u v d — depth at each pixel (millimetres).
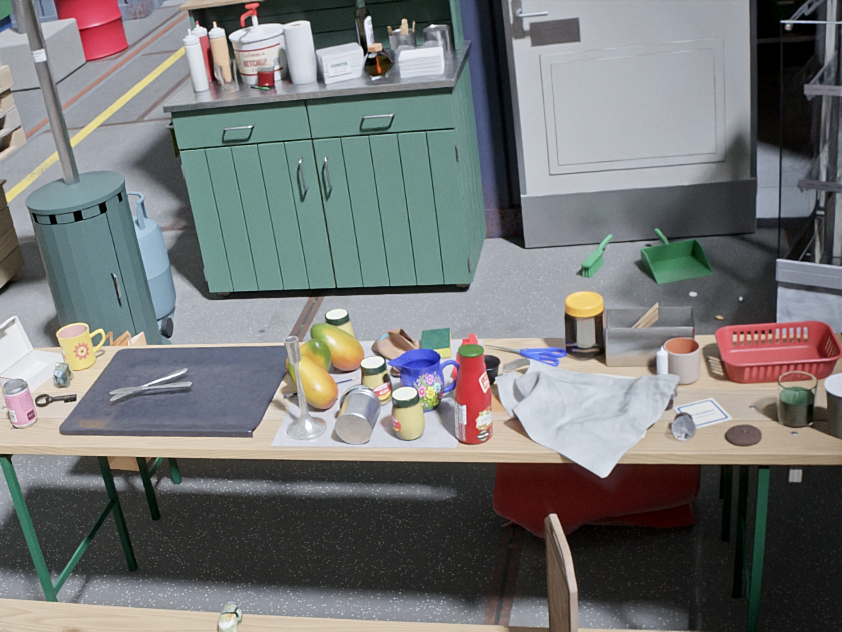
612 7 4415
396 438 2537
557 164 4797
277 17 4975
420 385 2550
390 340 2847
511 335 4404
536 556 3267
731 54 4379
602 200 4825
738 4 4276
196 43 4759
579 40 4514
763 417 2308
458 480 3670
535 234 4982
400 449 2501
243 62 4747
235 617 2528
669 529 3233
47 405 3013
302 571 3443
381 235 4762
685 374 2455
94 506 3980
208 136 4794
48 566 3729
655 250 4651
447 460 2469
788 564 2992
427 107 4416
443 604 3181
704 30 4362
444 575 3287
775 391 2378
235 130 4740
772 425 2277
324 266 4925
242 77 4816
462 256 4686
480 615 3109
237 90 4750
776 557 3026
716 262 4571
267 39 4665
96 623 2681
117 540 3778
